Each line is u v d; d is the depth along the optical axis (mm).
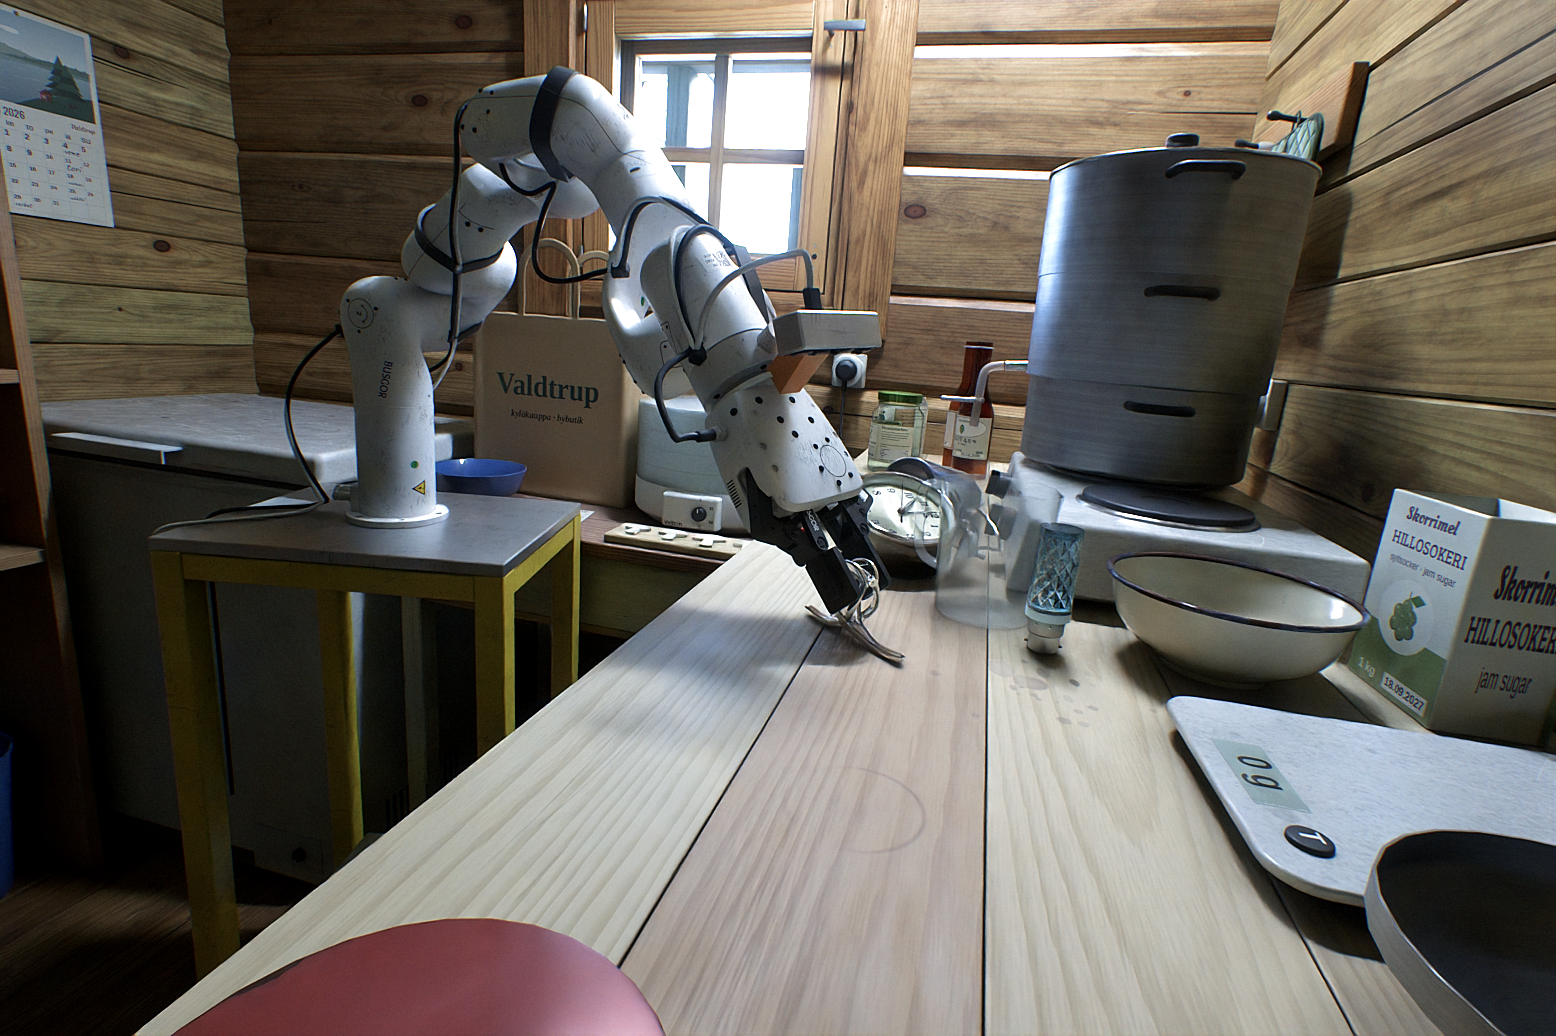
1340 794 366
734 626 566
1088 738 439
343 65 1737
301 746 1366
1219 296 752
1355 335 840
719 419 551
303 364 978
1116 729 452
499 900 283
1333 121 928
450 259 896
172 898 1430
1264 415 1022
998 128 1404
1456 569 474
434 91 1691
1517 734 474
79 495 1386
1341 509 820
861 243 1493
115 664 1452
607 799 349
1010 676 516
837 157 1490
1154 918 300
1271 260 777
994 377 1496
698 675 481
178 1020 229
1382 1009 266
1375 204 836
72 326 1582
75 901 1409
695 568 1184
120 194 1635
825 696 466
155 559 878
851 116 1450
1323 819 344
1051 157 1391
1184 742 443
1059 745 429
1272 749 404
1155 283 787
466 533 983
